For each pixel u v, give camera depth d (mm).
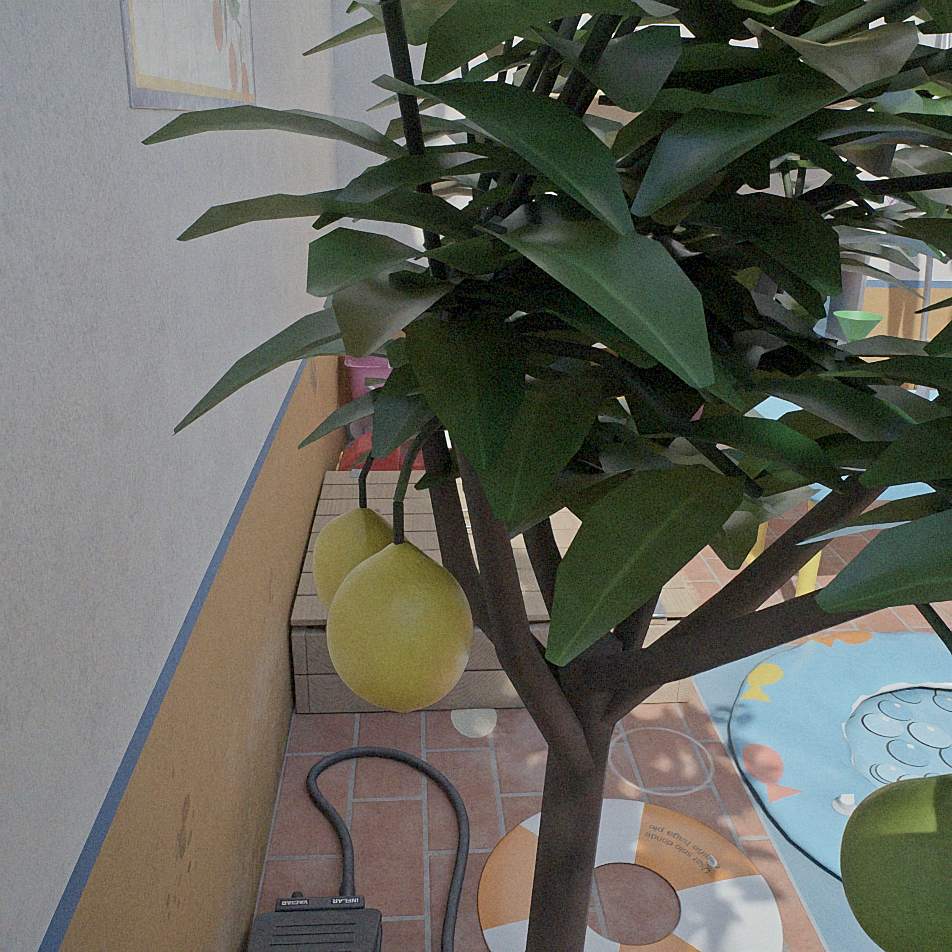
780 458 284
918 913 251
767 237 280
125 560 829
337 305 254
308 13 2355
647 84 222
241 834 1352
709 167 201
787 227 284
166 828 947
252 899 1431
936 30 254
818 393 328
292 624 1857
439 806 1683
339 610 329
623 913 1457
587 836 521
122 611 818
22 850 598
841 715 1907
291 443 1974
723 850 1582
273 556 1704
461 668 337
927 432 235
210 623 1171
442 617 326
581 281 176
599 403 274
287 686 1866
